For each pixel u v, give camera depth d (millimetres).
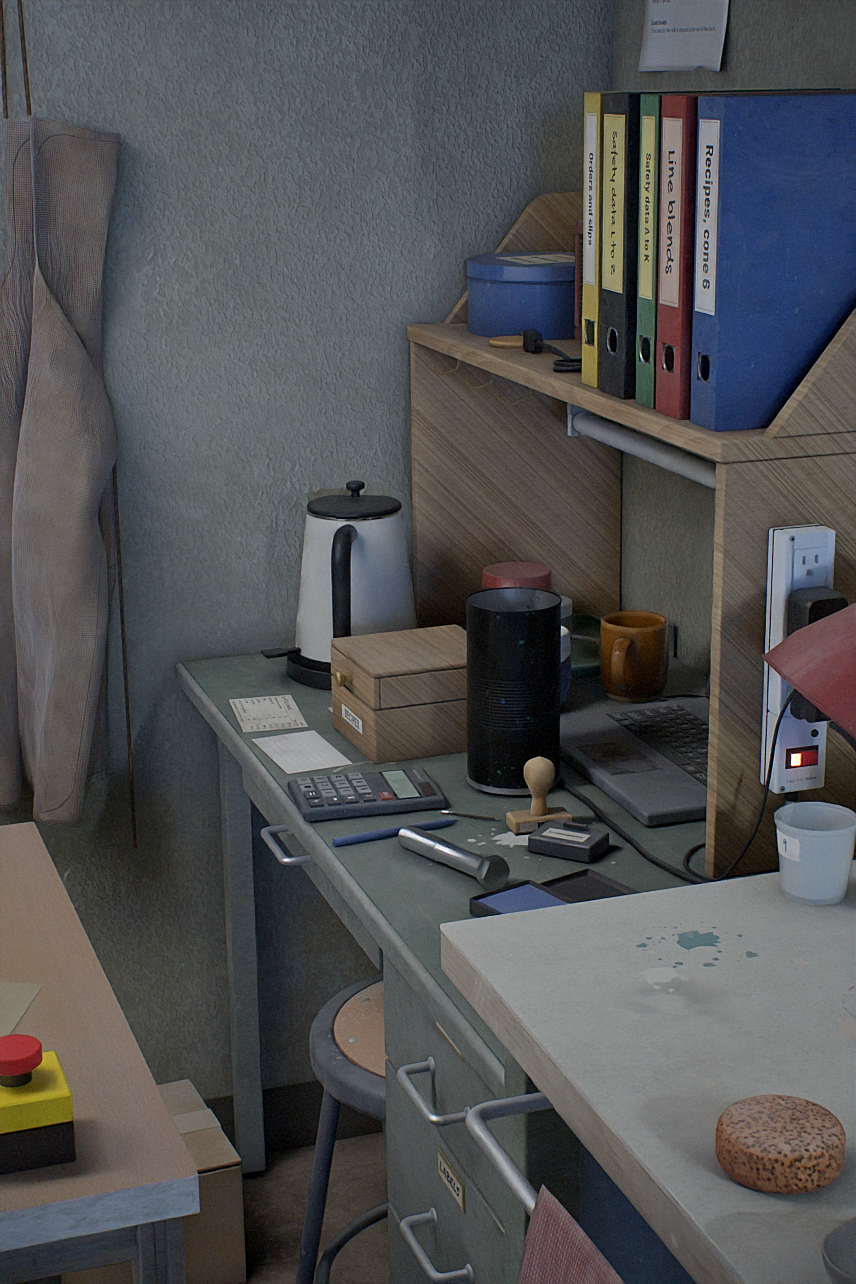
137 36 2441
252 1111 2799
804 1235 1079
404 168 2590
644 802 2075
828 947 1424
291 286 2583
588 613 2783
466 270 2653
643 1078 1246
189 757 2704
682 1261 1115
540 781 2023
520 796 2144
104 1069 1548
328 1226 2715
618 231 1995
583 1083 1241
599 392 2073
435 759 2259
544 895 1855
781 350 1851
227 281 2554
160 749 2688
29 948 1759
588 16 2617
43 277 2394
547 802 2126
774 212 1813
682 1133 1182
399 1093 1932
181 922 2763
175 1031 2803
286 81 2513
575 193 2618
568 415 2456
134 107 2461
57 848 2677
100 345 2508
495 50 2589
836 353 1819
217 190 2520
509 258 2530
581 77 2636
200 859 2748
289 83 2515
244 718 2403
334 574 2417
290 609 2696
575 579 2763
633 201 1973
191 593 2646
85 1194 1378
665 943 1433
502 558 2719
